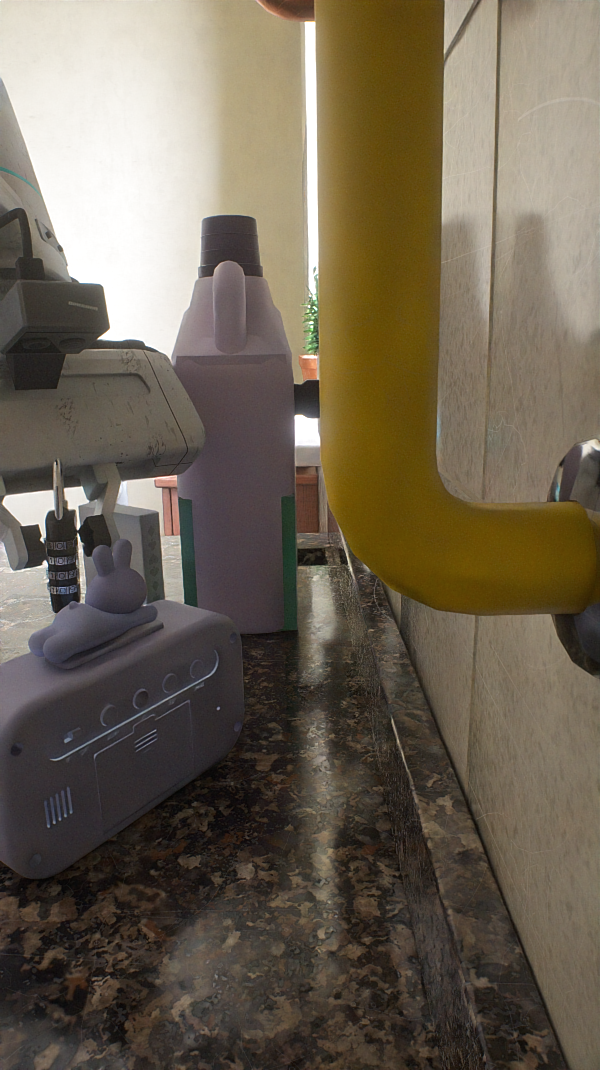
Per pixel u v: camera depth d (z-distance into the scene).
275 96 2.146
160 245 2.255
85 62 2.111
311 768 0.340
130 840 0.290
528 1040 0.149
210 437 0.457
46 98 2.136
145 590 0.305
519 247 0.173
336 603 0.556
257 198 2.223
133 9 2.075
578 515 0.124
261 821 0.302
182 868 0.274
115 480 0.386
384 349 0.111
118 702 0.283
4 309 0.324
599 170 0.126
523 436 0.175
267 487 0.468
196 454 0.422
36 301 0.311
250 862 0.277
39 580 0.623
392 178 0.104
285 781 0.330
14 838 0.248
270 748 0.357
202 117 2.158
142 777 0.298
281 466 0.469
